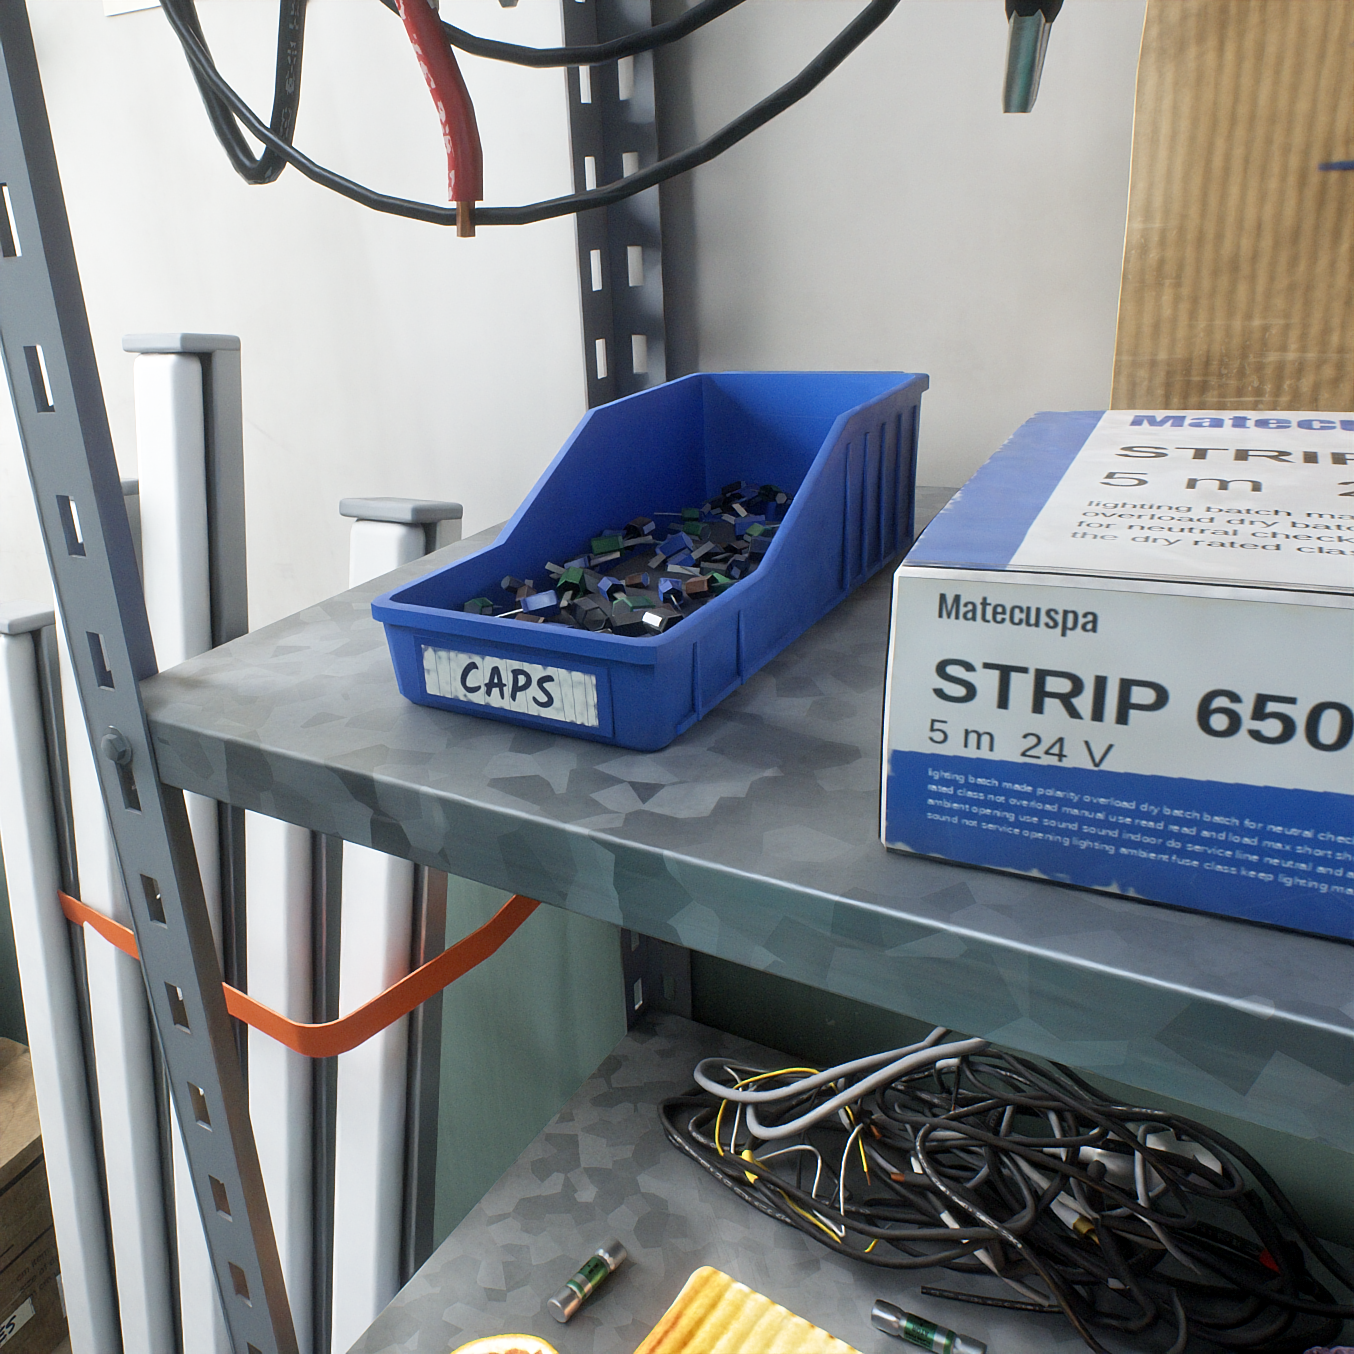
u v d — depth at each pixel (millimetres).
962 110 553
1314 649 222
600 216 664
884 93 570
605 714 349
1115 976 237
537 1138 742
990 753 262
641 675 337
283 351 867
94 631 412
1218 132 407
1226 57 399
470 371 773
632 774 338
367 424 842
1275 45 390
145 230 912
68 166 940
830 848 290
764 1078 712
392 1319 628
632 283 683
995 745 261
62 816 899
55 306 365
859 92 577
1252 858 240
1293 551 243
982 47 539
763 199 622
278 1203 844
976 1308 601
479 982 972
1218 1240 612
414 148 741
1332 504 272
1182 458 324
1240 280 418
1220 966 235
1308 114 391
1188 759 240
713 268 651
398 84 732
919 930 260
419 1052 793
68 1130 953
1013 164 548
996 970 252
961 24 541
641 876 303
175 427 761
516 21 671
